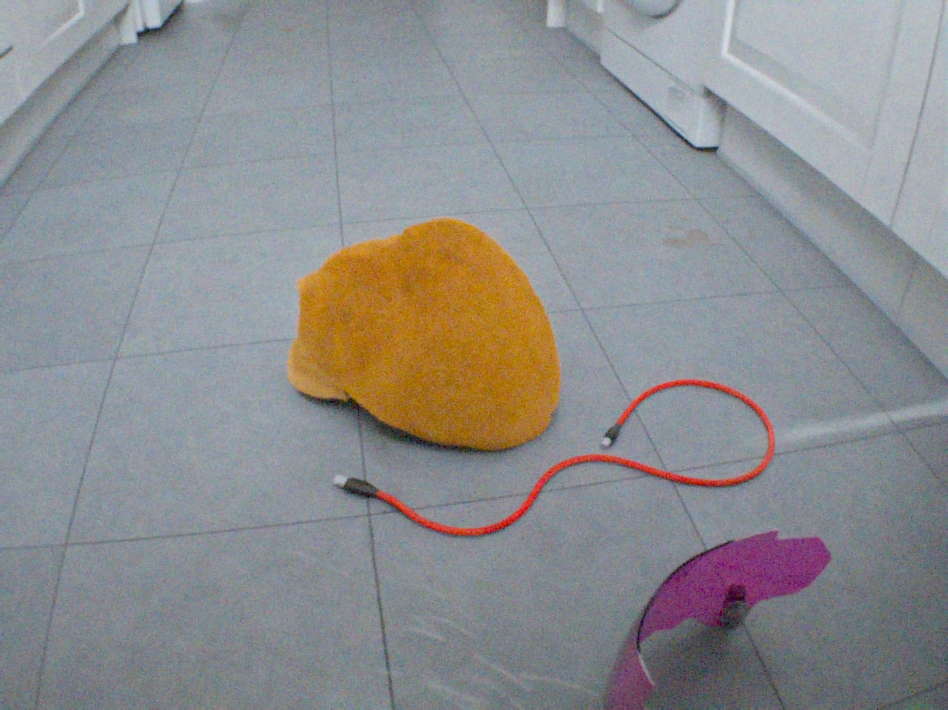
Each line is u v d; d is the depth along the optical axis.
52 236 1.178
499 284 0.760
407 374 0.711
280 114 1.626
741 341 0.959
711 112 1.418
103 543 0.678
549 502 0.738
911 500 0.734
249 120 1.599
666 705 0.564
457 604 0.642
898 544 0.688
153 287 1.045
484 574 0.668
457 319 0.728
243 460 0.775
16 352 0.918
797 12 1.019
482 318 0.734
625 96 1.751
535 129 1.550
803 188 1.194
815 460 0.785
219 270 1.082
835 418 0.840
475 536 0.703
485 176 1.351
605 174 1.370
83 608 0.616
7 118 1.389
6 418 0.813
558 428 0.824
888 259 1.003
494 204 1.259
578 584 0.660
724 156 1.441
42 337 0.945
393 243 0.798
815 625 0.619
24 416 0.818
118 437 0.796
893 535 0.698
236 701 0.558
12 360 0.904
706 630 0.620
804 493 0.746
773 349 0.946
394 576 0.665
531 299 0.821
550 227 1.196
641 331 0.972
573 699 0.570
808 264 1.126
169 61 2.049
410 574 0.667
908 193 0.854
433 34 2.215
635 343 0.951
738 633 0.616
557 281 1.066
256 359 0.913
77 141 1.542
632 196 1.297
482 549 0.691
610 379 0.893
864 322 1.001
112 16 1.963
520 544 0.696
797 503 0.736
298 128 1.551
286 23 2.382
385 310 0.720
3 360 0.903
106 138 1.546
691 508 0.732
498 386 0.753
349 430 0.816
